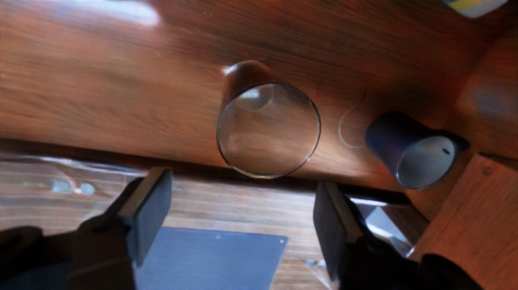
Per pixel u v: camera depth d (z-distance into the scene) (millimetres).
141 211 92
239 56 345
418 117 430
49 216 1355
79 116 346
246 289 1836
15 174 1236
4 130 341
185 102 360
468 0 324
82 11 298
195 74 346
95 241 75
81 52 315
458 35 381
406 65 388
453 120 432
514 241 262
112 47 318
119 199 102
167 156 390
